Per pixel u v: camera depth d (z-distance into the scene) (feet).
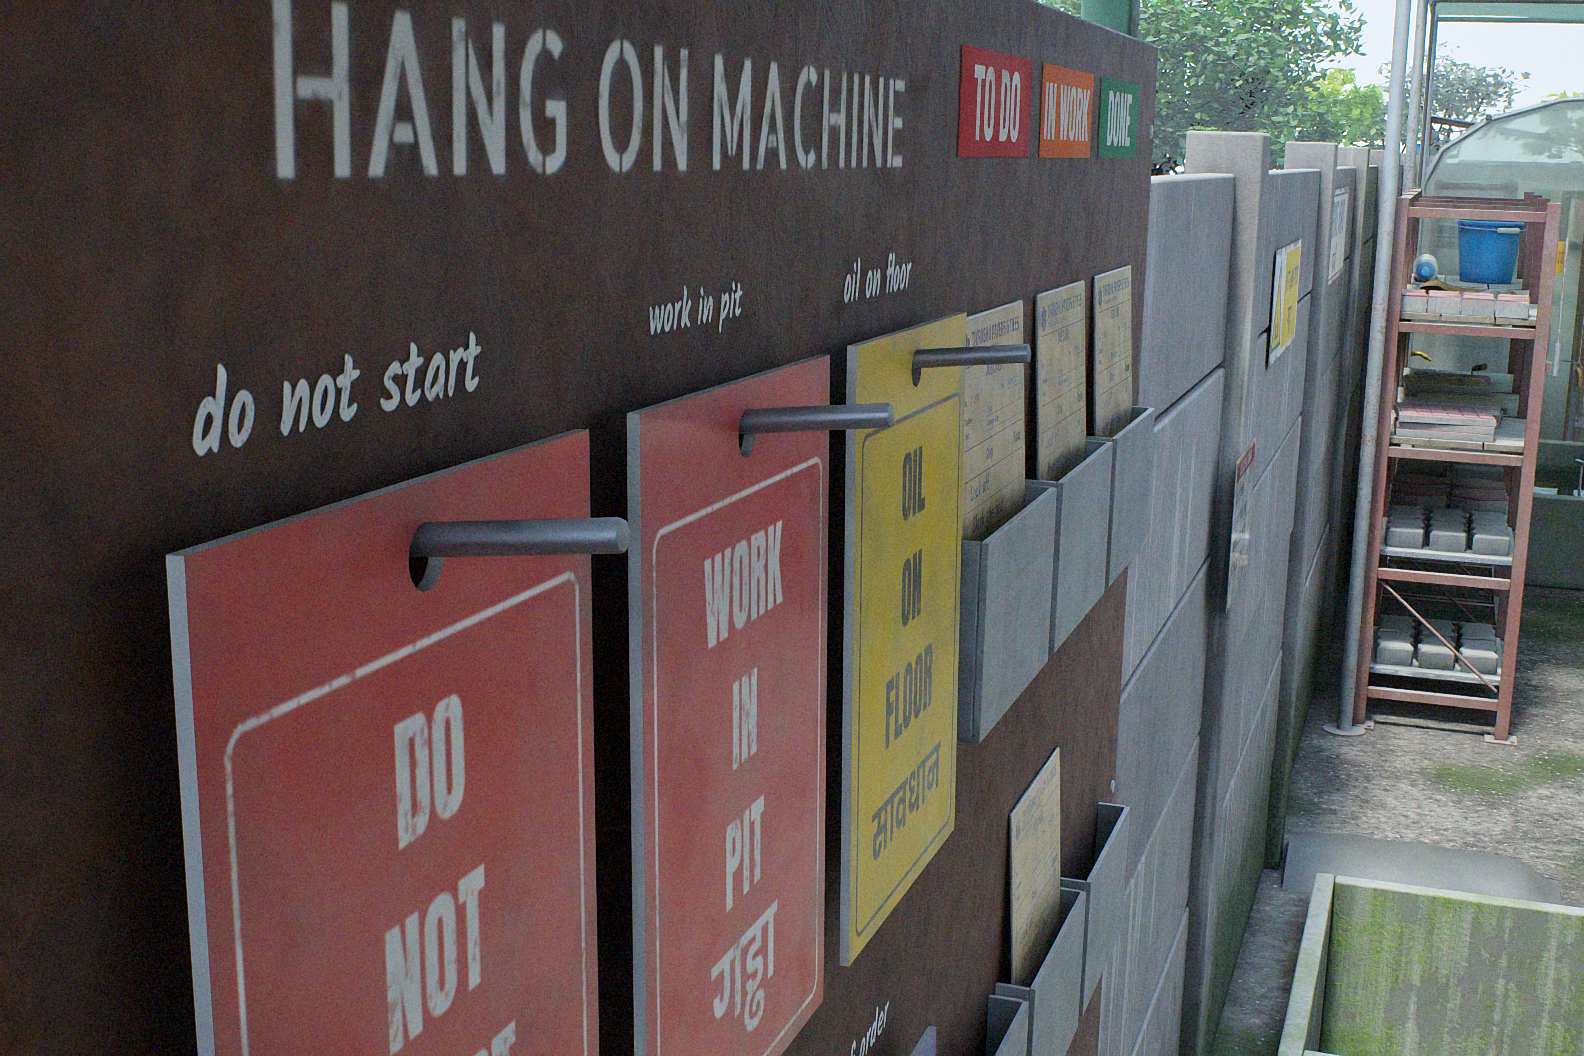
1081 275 3.081
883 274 2.009
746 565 1.546
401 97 1.070
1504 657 19.912
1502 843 17.083
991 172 2.430
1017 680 2.559
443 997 1.107
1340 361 21.116
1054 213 2.832
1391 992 15.436
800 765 1.717
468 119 1.145
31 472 0.812
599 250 1.337
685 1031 1.487
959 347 1.977
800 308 1.762
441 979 1.103
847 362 1.797
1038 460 2.784
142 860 0.908
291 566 0.929
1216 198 8.974
